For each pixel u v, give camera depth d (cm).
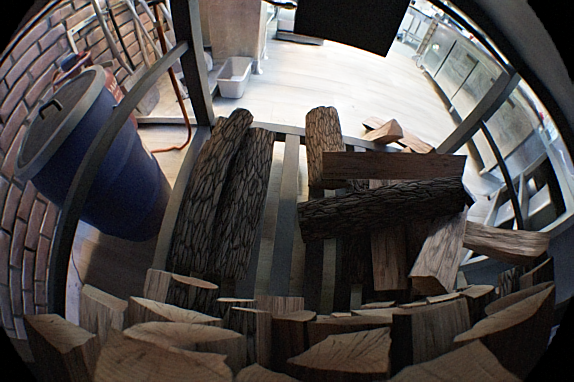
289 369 10.6
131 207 45.9
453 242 34.0
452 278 27.3
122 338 5.7
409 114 124.5
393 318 12.8
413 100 137.6
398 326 11.5
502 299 8.9
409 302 42.2
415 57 200.2
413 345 8.9
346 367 8.8
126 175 40.4
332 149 63.5
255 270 51.2
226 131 45.8
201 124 72.1
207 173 39.4
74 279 49.0
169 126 93.5
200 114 67.0
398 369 9.6
